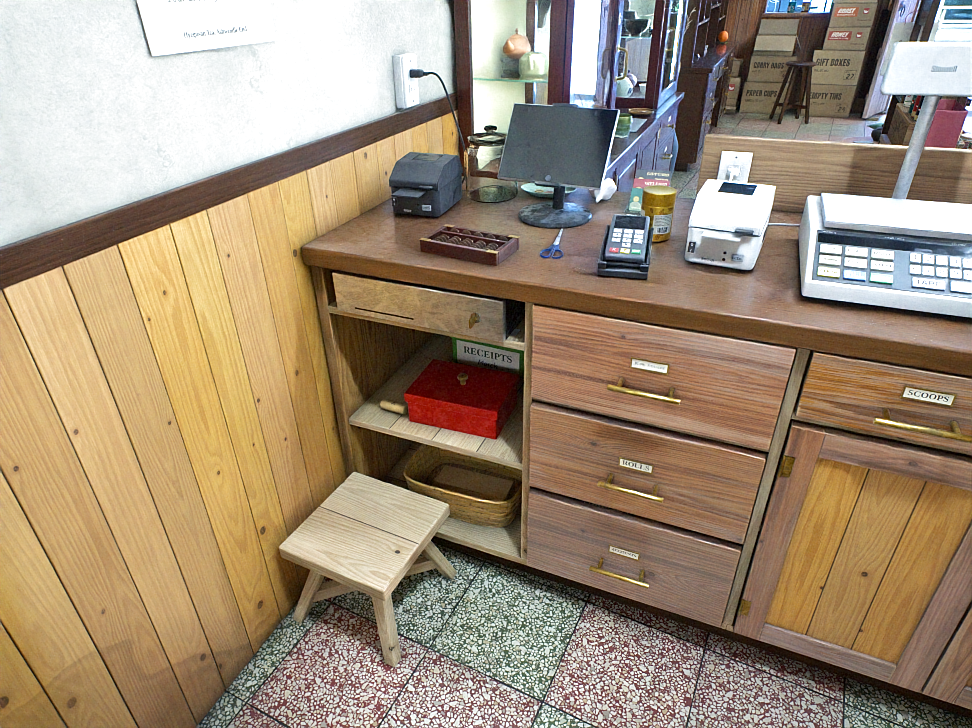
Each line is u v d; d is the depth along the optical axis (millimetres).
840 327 1046
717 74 5427
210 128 1141
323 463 1666
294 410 1507
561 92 1824
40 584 997
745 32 7380
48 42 868
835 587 1296
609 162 2310
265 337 1363
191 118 1100
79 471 1020
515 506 1726
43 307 918
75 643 1077
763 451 1340
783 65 7038
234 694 1468
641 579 1450
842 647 1361
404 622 1622
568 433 1364
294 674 1507
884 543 1204
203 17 1081
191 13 1058
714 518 1321
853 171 1457
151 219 1049
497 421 1562
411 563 1487
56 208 919
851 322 1061
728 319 1100
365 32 1500
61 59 888
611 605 1656
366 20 1495
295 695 1463
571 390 1306
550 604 1661
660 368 1200
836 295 1102
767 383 1131
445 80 1898
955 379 1006
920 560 1191
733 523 1308
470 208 1618
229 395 1297
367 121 1574
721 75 5785
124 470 1099
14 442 917
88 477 1038
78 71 912
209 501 1304
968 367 988
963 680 1274
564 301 1210
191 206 1118
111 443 1065
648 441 1293
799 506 1228
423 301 1347
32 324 908
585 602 1665
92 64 928
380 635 1514
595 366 1255
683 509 1342
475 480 1872
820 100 7023
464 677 1493
